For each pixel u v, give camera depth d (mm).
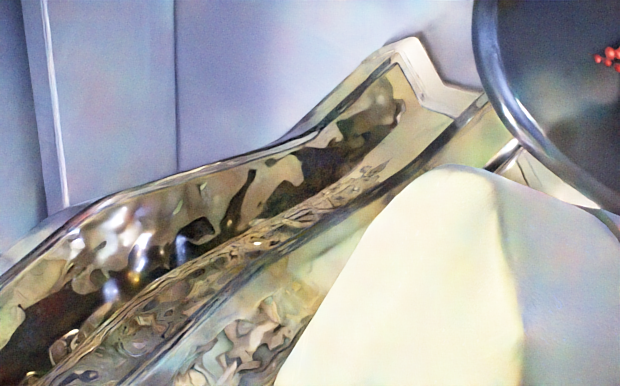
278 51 411
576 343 102
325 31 391
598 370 100
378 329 136
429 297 121
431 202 131
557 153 263
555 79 253
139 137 454
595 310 105
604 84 245
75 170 430
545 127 261
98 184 447
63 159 422
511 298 104
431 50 366
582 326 103
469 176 125
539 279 105
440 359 112
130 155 455
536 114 260
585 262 110
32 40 389
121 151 448
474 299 109
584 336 103
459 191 126
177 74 454
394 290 135
